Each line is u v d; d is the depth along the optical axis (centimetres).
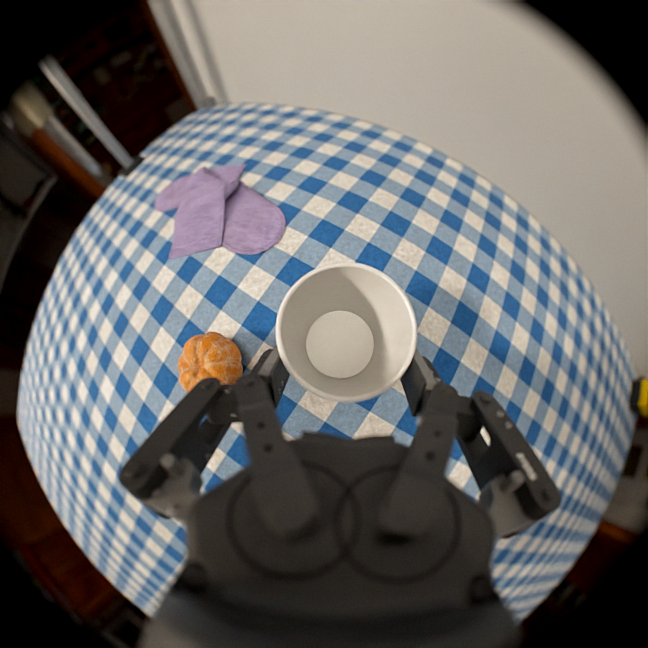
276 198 22.0
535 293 18.4
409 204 21.2
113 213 24.7
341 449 5.7
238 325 19.0
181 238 21.1
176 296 20.0
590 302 17.5
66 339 20.1
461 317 18.2
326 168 22.8
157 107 86.3
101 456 16.2
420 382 8.9
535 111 8.0
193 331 19.1
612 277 13.0
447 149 22.4
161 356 18.7
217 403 7.9
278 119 26.7
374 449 5.6
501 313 18.1
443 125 19.1
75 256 23.8
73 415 17.4
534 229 20.4
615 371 14.3
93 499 14.5
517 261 19.3
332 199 21.6
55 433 16.7
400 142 24.1
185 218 20.6
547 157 11.8
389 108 21.2
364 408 17.1
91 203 119.7
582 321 17.0
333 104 24.7
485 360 17.2
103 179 28.6
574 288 18.2
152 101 76.5
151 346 19.0
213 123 28.5
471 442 7.0
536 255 19.4
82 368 18.9
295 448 5.7
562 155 9.6
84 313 20.7
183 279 20.4
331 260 19.9
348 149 23.7
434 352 17.7
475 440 7.0
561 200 14.5
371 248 20.0
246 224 21.1
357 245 20.2
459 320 18.2
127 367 18.6
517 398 16.1
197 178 21.9
